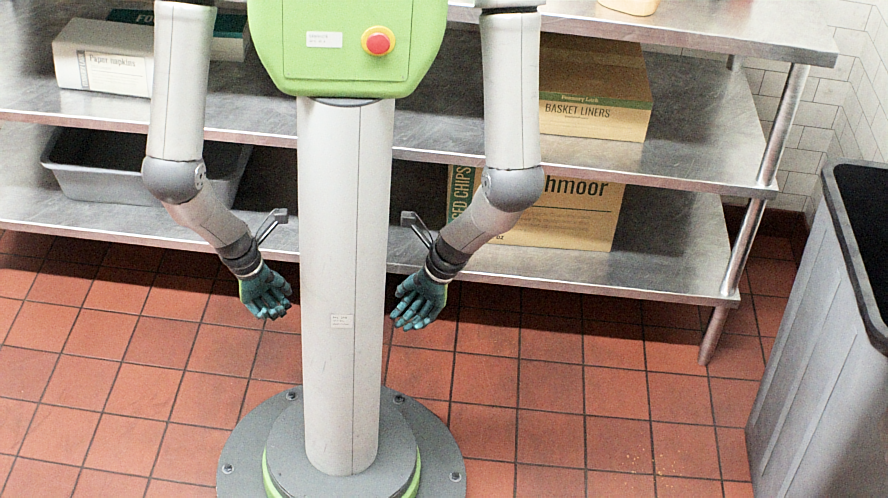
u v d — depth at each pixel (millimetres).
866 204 2030
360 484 2065
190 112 1468
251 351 2502
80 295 2591
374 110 1522
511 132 1508
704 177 2208
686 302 2426
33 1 2572
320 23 1415
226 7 2645
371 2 1399
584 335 2635
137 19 2373
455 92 2376
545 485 2272
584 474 2302
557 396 2473
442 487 2189
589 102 2220
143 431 2287
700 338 2657
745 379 2558
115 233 2413
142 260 2709
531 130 1518
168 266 2701
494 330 2624
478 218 1632
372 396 1960
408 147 2201
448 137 2240
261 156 2680
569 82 2243
